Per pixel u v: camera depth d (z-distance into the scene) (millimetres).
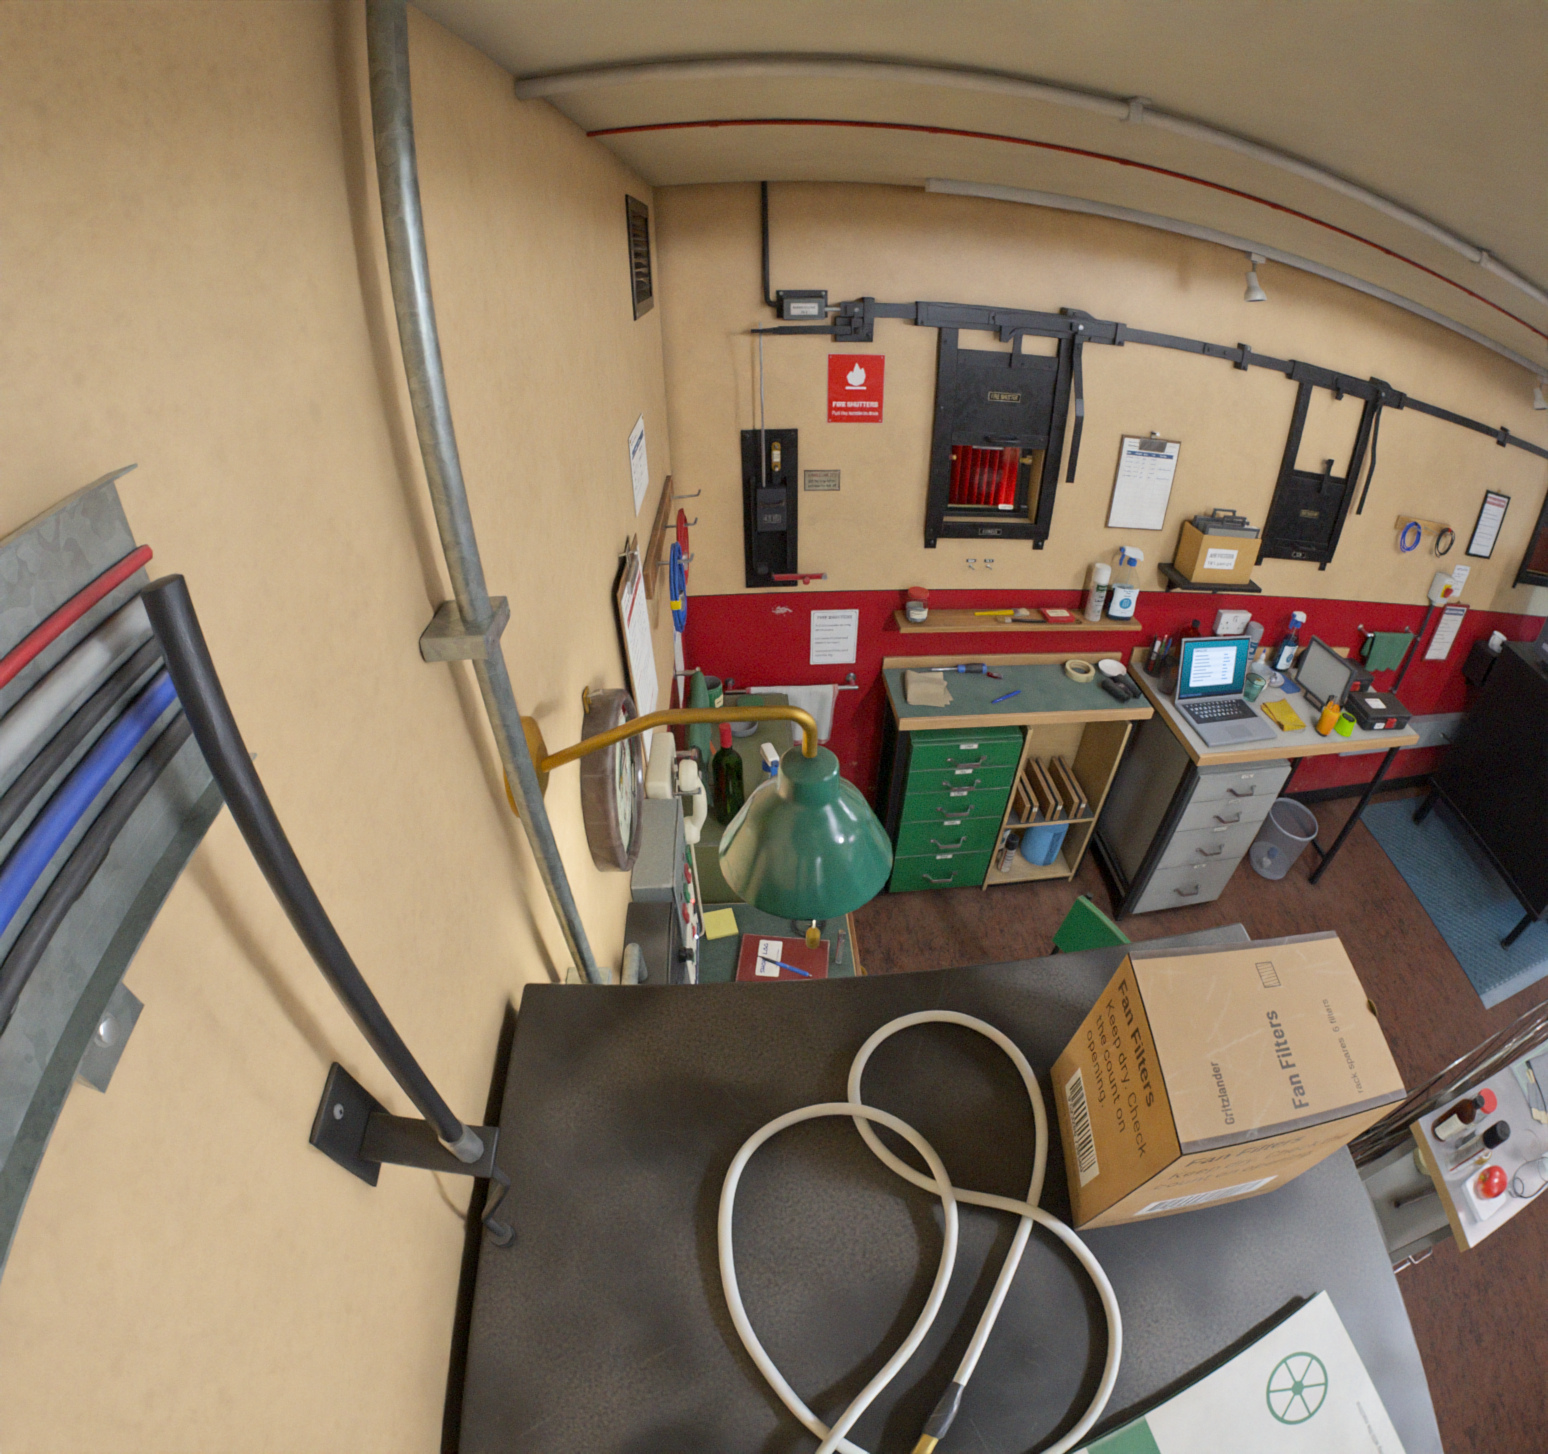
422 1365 239
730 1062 431
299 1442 135
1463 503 1883
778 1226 341
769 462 1902
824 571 2123
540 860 505
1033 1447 217
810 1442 235
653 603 1461
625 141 816
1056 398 1764
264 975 212
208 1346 121
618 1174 367
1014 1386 249
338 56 200
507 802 518
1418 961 2068
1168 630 2273
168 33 103
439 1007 362
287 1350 156
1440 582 2068
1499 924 2083
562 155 617
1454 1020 1800
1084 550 2085
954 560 2107
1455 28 108
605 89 521
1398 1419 151
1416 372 1596
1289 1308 242
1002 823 2436
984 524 2007
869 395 1793
